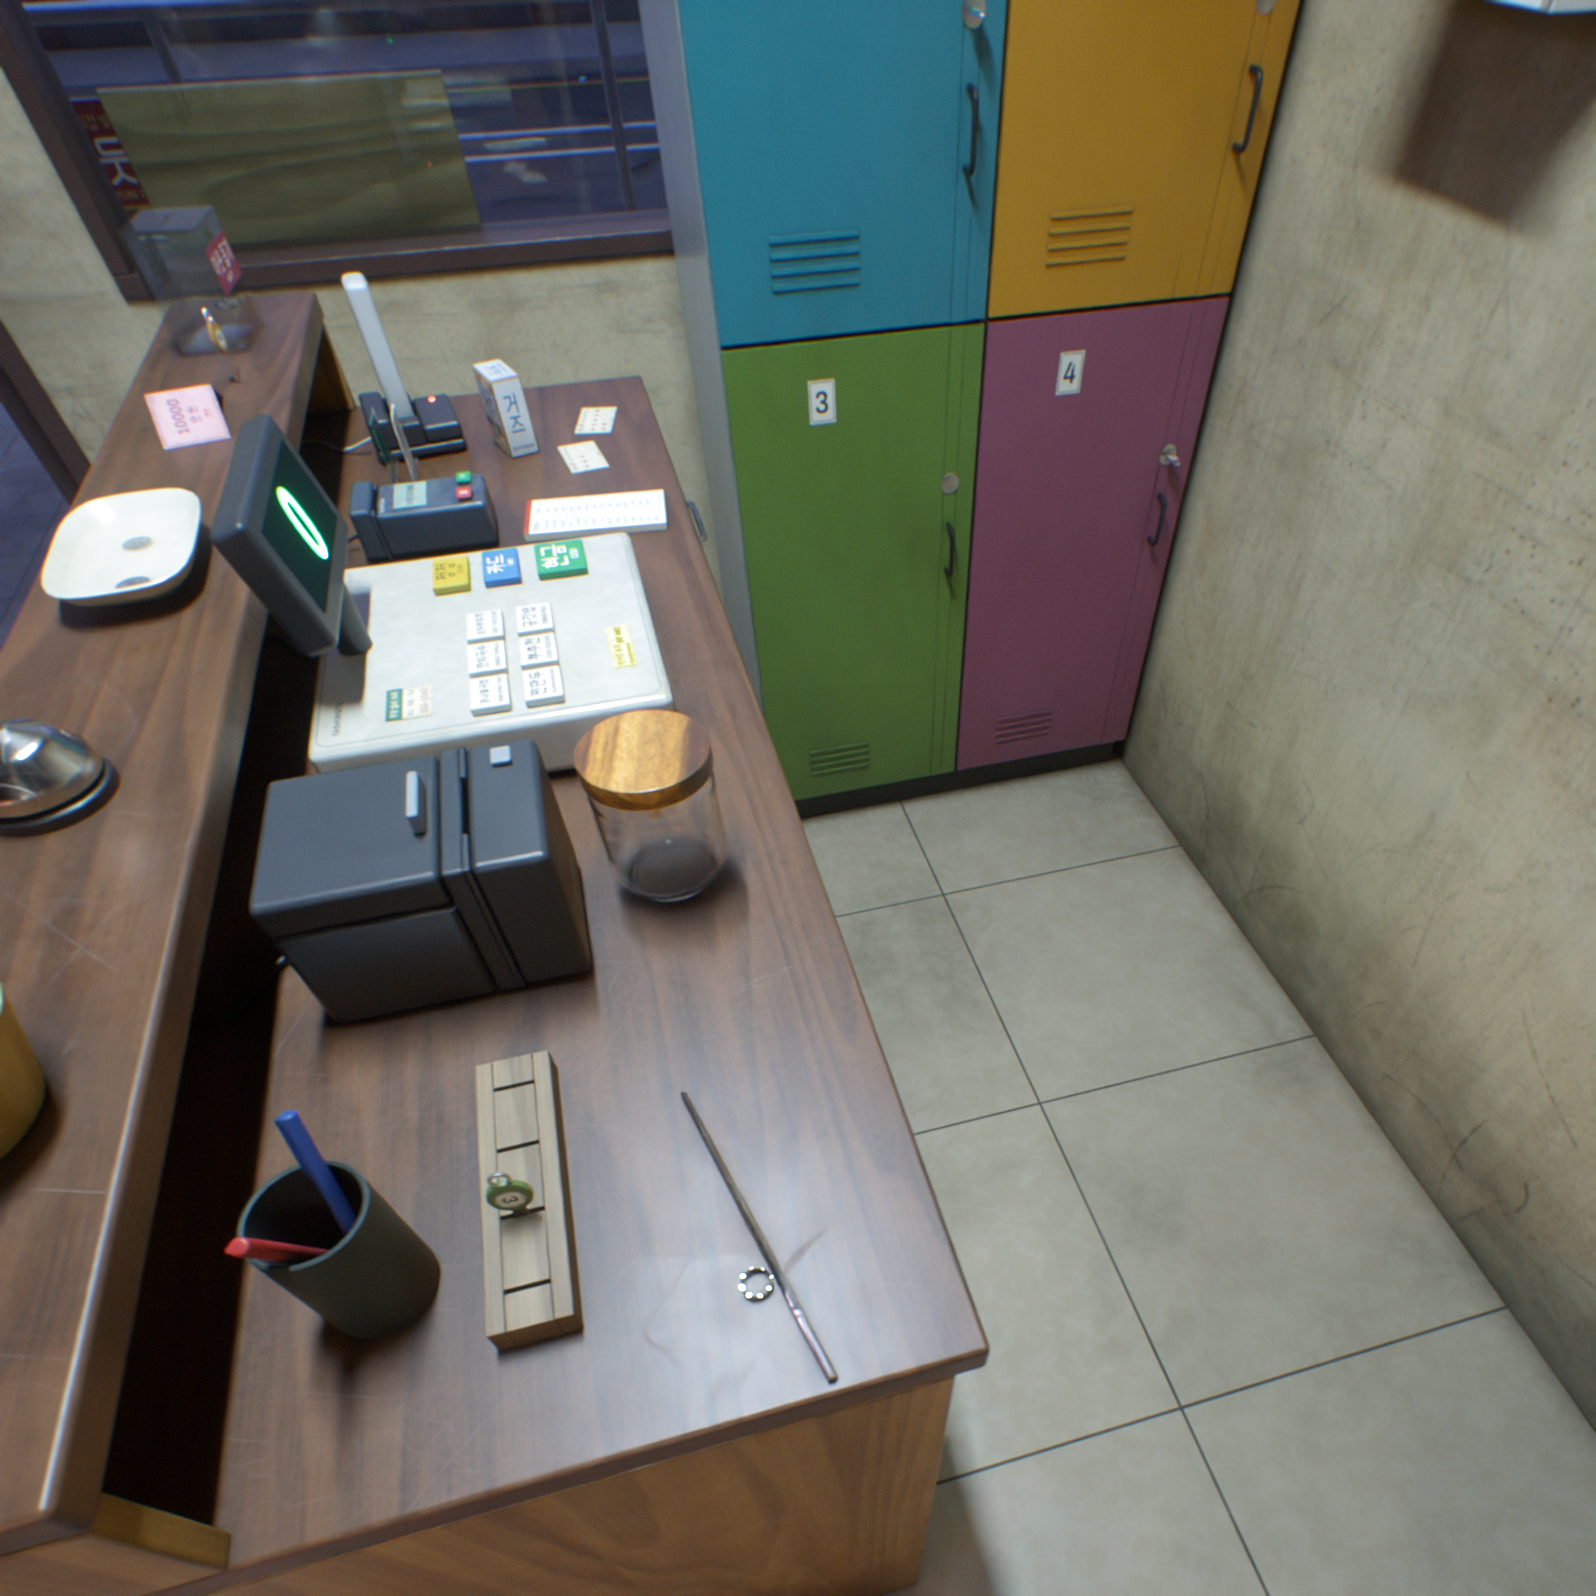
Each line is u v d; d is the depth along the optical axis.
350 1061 0.655
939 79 1.267
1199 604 1.890
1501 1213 1.483
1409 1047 1.598
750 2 1.165
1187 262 1.516
